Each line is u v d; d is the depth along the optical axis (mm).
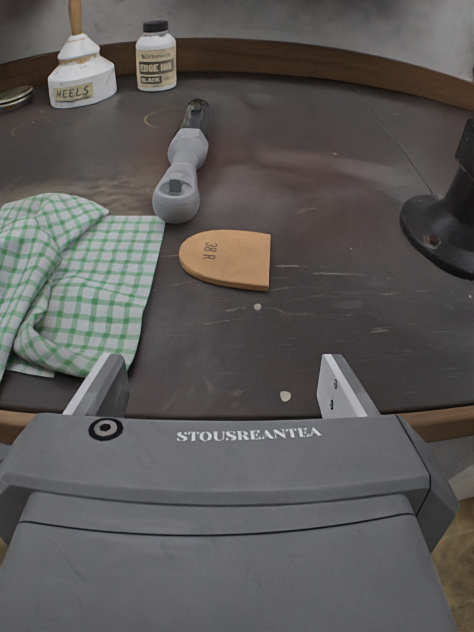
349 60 619
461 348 270
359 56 610
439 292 306
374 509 68
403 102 622
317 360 260
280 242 332
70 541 59
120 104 528
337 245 334
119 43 581
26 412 229
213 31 592
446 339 275
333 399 137
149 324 272
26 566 52
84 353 244
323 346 267
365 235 346
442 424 236
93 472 73
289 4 547
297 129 482
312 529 65
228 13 563
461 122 605
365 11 546
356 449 81
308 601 51
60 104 521
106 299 272
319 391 159
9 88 611
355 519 66
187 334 268
